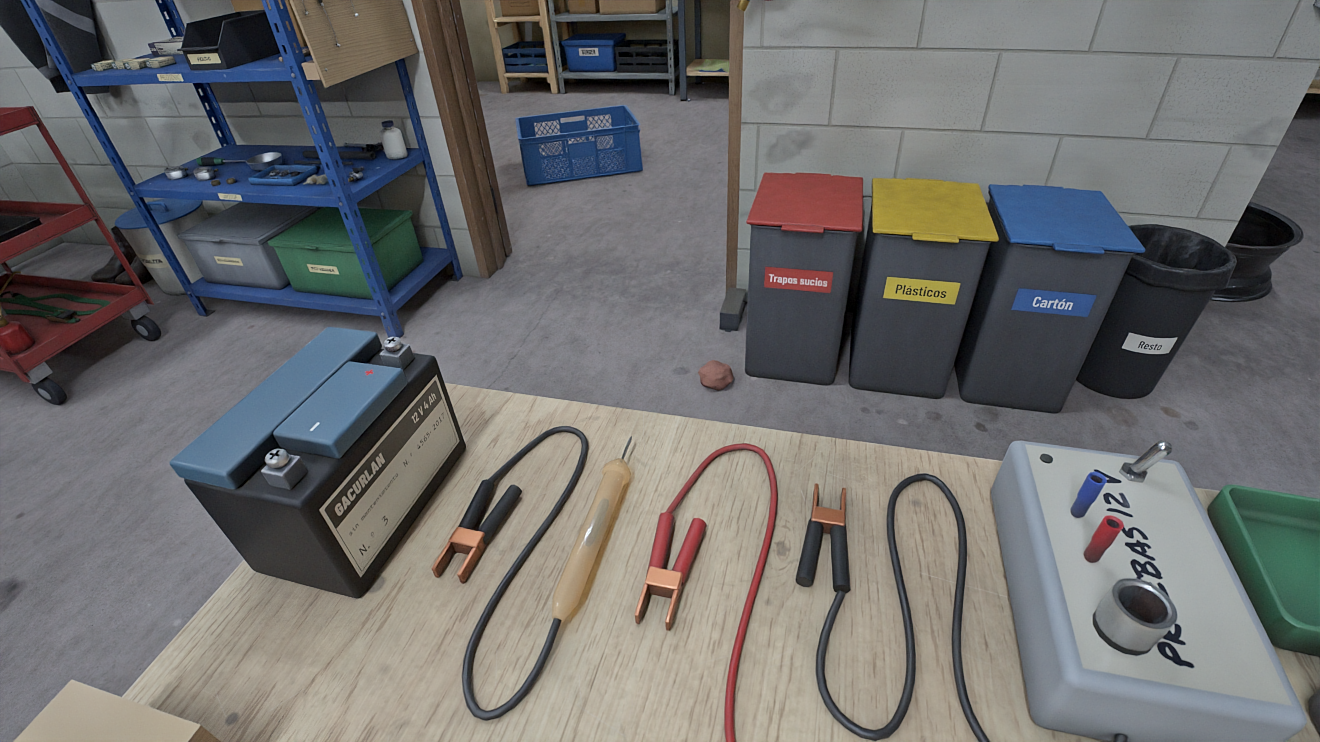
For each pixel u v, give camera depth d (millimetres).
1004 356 1550
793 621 285
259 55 1687
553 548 325
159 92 2233
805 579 294
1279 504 304
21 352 1837
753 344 1733
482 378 1870
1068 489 280
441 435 357
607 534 331
